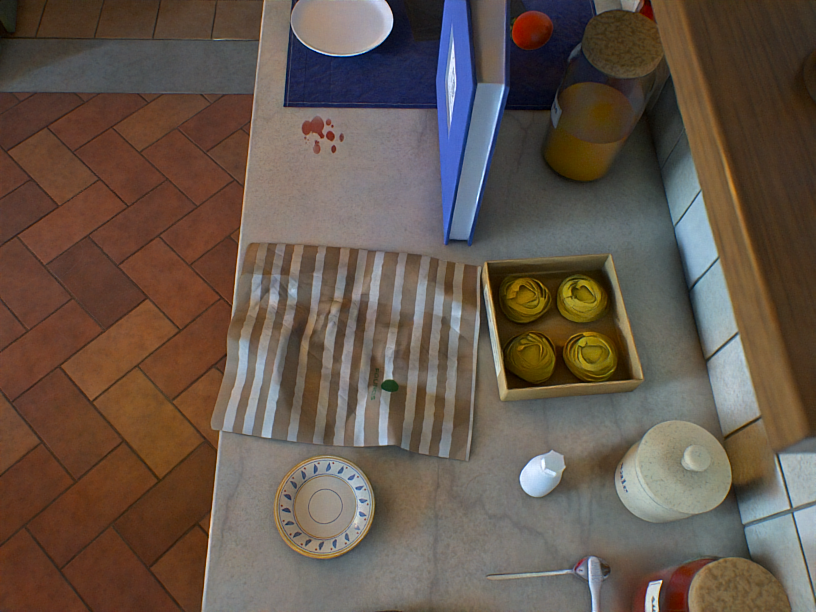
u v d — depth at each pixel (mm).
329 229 931
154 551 1586
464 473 788
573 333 868
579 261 890
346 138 1002
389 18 1089
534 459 743
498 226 942
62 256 1928
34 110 2160
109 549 1584
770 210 328
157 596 1544
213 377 1781
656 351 865
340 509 758
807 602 654
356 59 1068
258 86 1042
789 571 683
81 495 1637
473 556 748
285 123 1011
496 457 798
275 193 954
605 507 776
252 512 761
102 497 1636
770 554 716
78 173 2057
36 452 1679
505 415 821
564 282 883
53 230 1965
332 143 997
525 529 762
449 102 906
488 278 859
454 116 804
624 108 927
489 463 794
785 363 293
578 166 943
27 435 1697
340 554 729
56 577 1554
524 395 813
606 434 815
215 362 1800
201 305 1874
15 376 1764
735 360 786
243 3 2406
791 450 297
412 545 751
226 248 1957
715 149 350
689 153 899
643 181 985
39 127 2130
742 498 770
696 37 380
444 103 922
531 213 954
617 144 909
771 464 713
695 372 854
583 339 839
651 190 978
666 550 757
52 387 1754
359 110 1027
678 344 871
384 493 775
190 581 1560
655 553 755
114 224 1980
